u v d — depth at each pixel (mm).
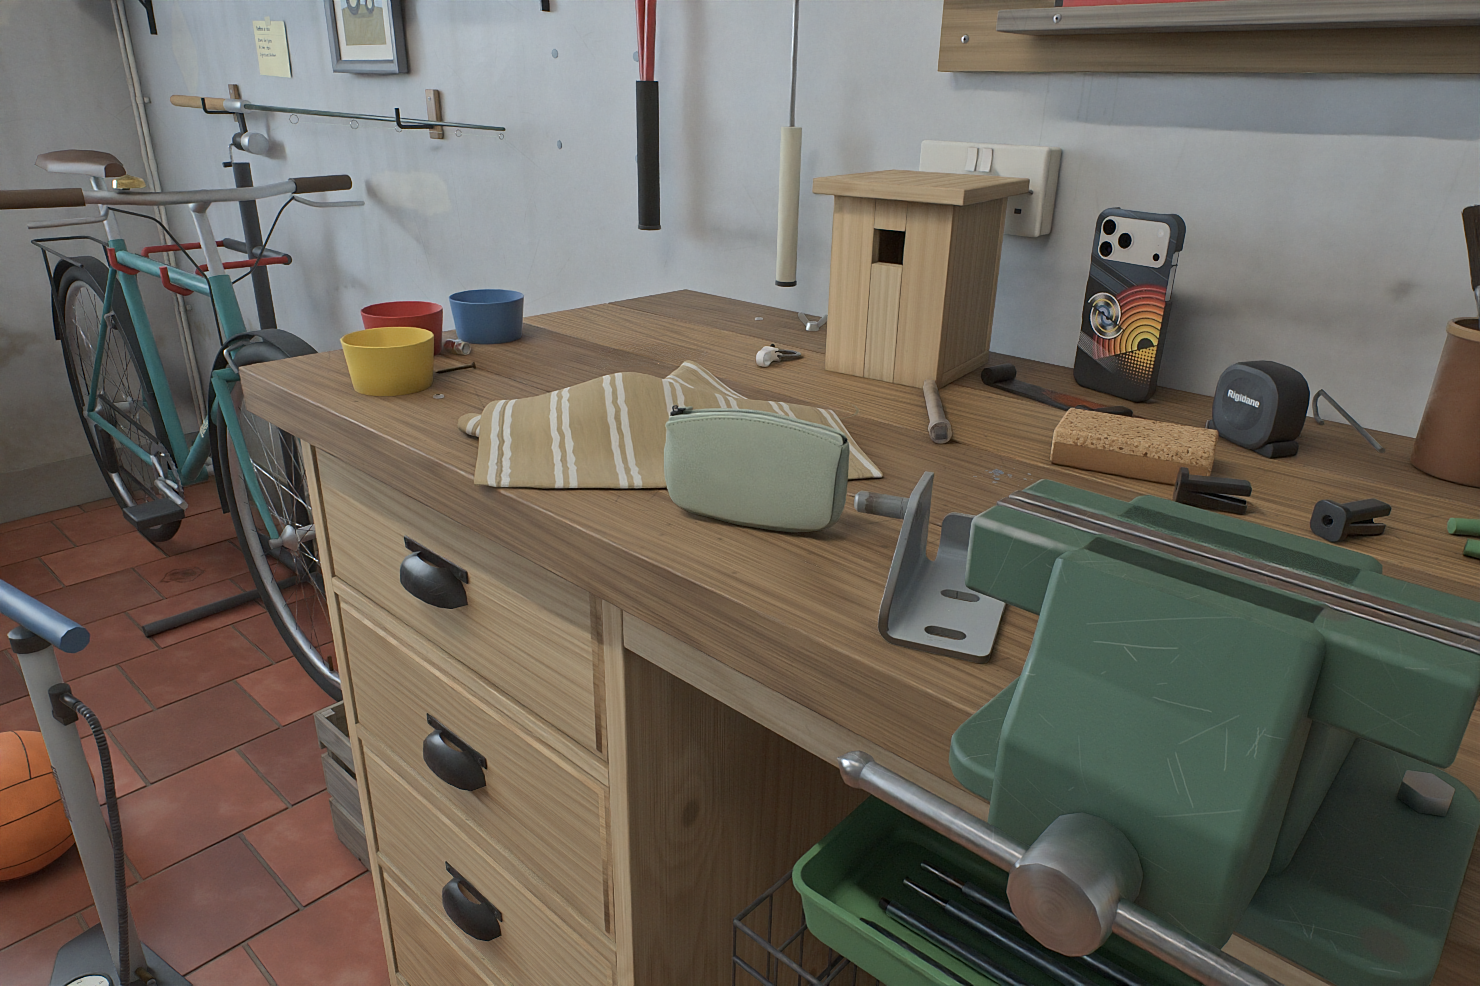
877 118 1086
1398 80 761
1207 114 859
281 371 918
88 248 2621
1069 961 664
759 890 908
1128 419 739
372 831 1138
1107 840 274
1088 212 956
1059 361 1019
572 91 1416
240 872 1492
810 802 935
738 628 527
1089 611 290
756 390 892
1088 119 929
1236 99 841
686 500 610
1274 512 650
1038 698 297
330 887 1468
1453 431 698
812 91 1134
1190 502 664
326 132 1947
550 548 635
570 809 788
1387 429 831
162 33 2370
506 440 720
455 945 1059
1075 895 260
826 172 1154
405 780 1028
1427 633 257
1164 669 276
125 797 1643
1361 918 309
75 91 2506
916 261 872
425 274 1842
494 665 811
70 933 1379
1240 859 260
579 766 759
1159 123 888
